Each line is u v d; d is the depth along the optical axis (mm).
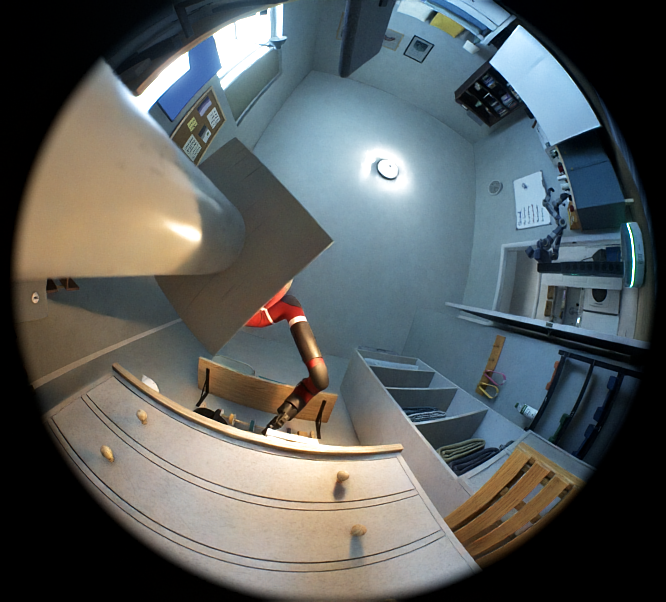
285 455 294
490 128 1899
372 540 89
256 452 274
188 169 82
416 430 522
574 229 752
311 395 707
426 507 155
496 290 1921
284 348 1998
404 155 2307
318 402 957
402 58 1339
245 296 223
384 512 159
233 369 886
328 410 969
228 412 771
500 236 1981
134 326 829
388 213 2287
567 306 1781
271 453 287
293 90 1953
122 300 691
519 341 870
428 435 587
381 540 86
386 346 2355
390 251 2308
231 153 208
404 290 2363
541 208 1225
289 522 120
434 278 2442
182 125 685
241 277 221
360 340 2289
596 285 813
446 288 2490
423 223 2383
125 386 215
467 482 211
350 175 2185
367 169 2219
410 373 1218
